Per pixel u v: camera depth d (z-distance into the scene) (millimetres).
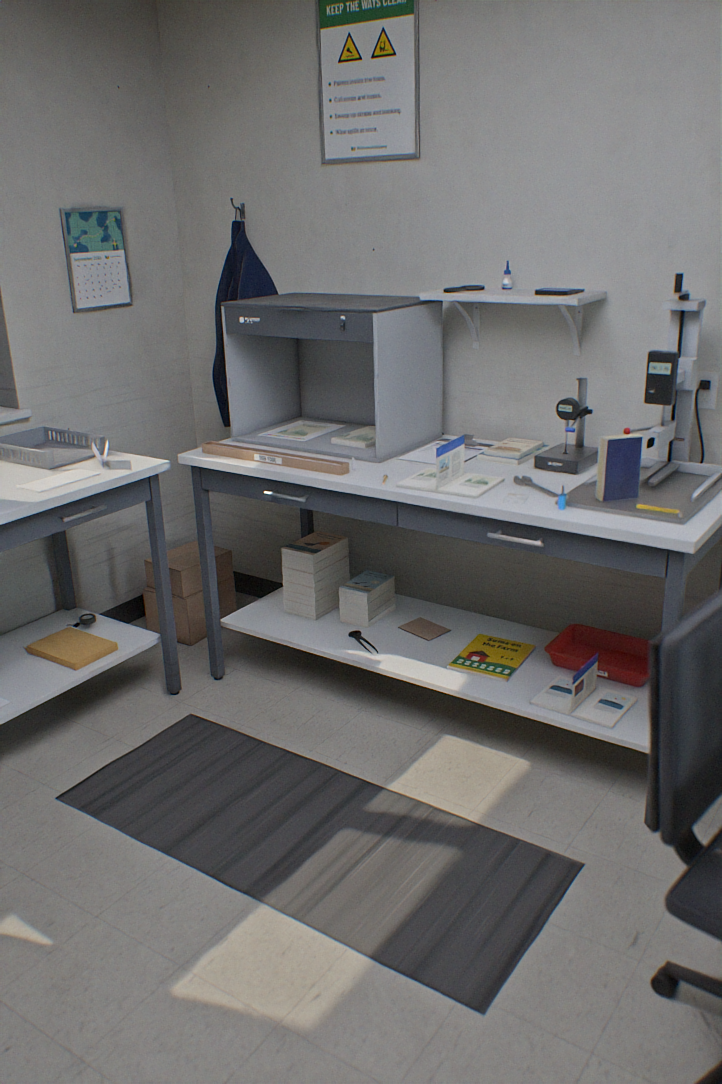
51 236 3426
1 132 3191
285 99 3432
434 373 3259
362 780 2914
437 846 2604
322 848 2610
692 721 1697
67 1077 1941
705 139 2677
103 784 2931
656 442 2646
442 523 2744
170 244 3908
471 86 3020
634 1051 1963
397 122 3197
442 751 3059
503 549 3484
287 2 3307
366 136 3280
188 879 2506
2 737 3216
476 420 3383
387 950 2246
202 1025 2056
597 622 3351
